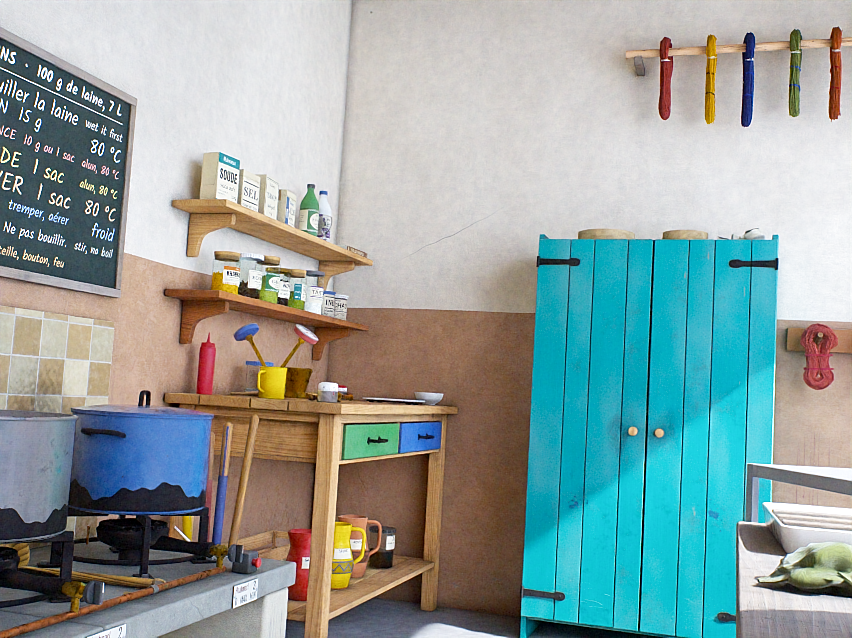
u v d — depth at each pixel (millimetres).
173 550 2274
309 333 2979
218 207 2975
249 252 3505
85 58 2606
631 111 3885
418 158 4165
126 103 2751
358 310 4184
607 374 3430
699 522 3280
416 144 4174
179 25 3032
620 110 3900
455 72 4148
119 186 2731
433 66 4184
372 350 4144
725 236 3717
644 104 3871
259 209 3322
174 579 2172
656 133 3844
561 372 3484
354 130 4276
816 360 3477
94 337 2651
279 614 2419
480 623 3675
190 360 3149
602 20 3962
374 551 3500
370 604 3893
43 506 1783
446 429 4000
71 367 2563
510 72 4067
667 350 3372
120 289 2740
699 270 3364
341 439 2904
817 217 3616
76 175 2554
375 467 4085
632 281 3435
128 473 2179
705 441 3300
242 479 2772
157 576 2194
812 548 896
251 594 2240
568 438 3452
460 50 4150
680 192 3790
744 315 3301
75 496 2209
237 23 3375
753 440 3251
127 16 2777
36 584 1767
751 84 3590
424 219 4127
